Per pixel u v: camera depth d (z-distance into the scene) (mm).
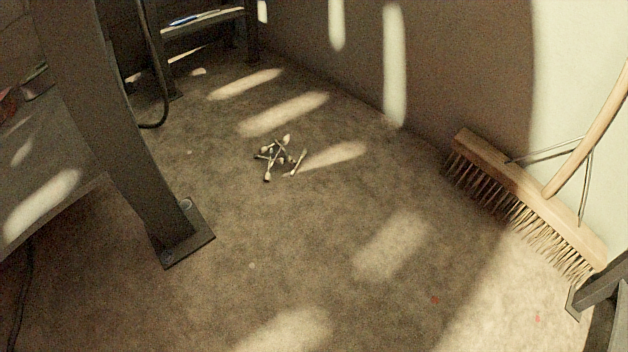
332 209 471
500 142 452
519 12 294
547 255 397
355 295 367
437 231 445
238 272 381
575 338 261
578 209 346
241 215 452
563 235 340
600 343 227
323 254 411
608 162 262
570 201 359
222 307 341
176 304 333
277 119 637
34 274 293
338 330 330
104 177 235
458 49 427
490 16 341
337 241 428
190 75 796
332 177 521
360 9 545
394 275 389
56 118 304
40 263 314
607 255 296
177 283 356
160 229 345
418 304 355
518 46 330
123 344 269
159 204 320
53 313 259
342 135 607
